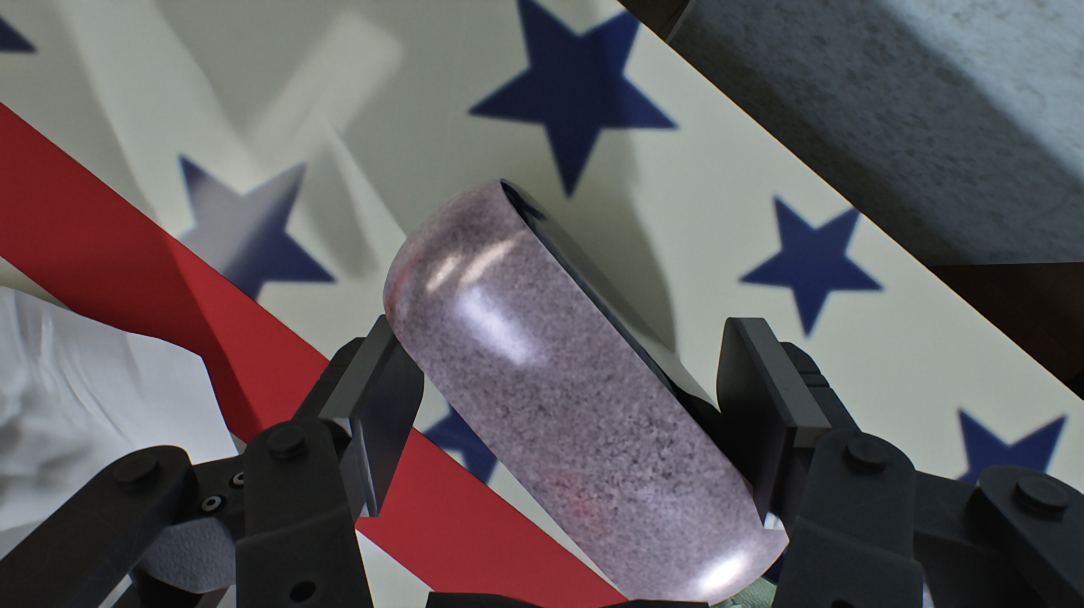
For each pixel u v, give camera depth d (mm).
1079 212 206
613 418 100
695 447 101
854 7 199
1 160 135
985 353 145
